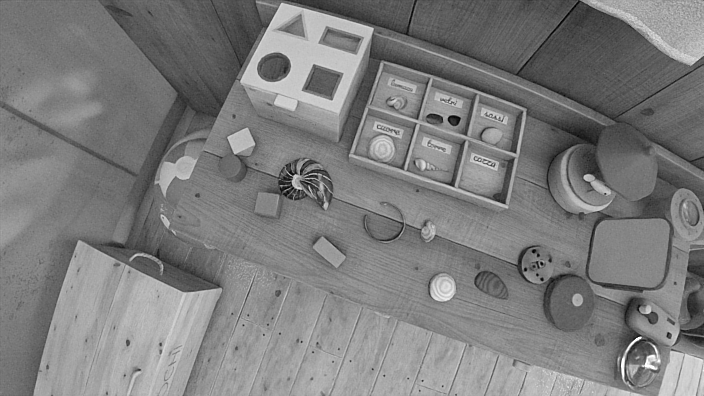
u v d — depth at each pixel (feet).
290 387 3.905
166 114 4.190
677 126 1.441
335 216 1.805
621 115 1.611
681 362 3.795
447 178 1.813
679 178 1.699
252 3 1.936
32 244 2.693
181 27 2.460
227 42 2.484
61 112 2.604
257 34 2.256
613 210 1.787
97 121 3.084
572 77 1.542
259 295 4.104
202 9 2.143
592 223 1.776
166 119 4.216
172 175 3.362
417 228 1.797
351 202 1.818
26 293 2.742
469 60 1.710
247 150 1.790
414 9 1.570
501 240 1.769
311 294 4.099
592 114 1.652
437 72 1.861
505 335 1.681
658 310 1.556
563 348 1.658
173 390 3.434
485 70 1.698
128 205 4.048
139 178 4.098
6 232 2.357
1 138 2.078
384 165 1.735
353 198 1.821
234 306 4.085
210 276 4.152
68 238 3.173
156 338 2.828
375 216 1.802
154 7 2.272
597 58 1.349
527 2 1.257
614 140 1.347
